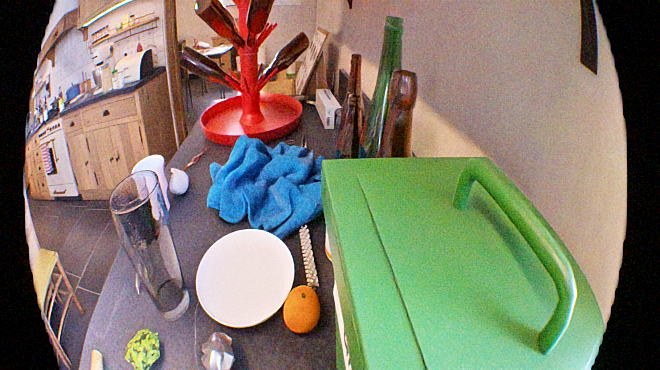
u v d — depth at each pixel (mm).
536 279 103
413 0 424
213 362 231
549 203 171
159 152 1973
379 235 135
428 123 417
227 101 934
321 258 405
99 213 1725
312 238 439
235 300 324
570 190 142
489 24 238
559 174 157
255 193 464
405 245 129
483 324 89
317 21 2031
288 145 712
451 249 126
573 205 137
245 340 287
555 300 88
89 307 1010
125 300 286
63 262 1150
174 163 612
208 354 236
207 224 446
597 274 94
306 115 905
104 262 1335
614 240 72
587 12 78
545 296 93
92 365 166
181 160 626
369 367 81
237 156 516
